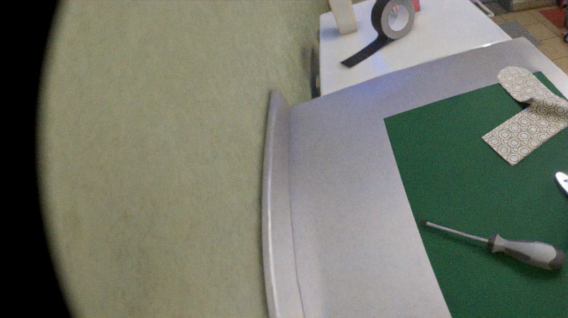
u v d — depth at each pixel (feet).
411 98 1.808
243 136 1.117
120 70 0.381
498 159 1.500
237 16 1.271
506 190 1.380
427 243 1.202
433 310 1.020
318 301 1.005
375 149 1.537
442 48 2.456
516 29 8.168
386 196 1.349
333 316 0.972
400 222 1.264
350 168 1.452
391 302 1.031
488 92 1.843
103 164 0.294
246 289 0.746
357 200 1.330
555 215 1.293
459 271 1.126
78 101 0.213
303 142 1.565
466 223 1.267
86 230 0.192
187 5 0.755
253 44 1.464
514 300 1.050
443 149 1.540
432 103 1.775
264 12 1.756
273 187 1.171
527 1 8.912
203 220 0.664
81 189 0.203
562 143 1.572
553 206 1.324
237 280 0.719
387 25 2.387
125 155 0.383
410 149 1.538
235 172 0.962
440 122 1.669
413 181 1.407
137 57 0.459
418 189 1.378
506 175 1.436
